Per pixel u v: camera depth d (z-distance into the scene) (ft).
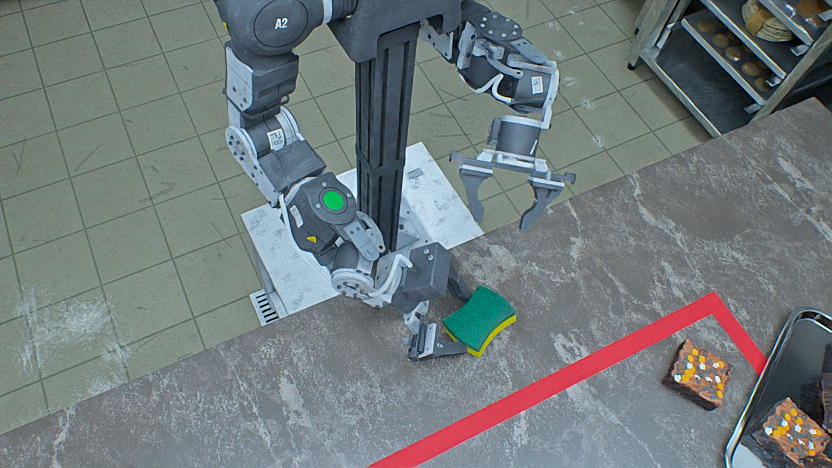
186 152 6.491
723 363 3.057
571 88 7.280
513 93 2.786
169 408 2.874
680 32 7.299
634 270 3.389
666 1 6.542
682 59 7.076
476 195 2.826
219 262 5.887
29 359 5.321
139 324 5.537
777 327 3.271
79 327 5.489
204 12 7.530
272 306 5.497
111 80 6.912
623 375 3.089
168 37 7.289
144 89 6.877
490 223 6.289
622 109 7.166
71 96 6.766
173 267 5.832
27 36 7.162
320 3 2.129
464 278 3.301
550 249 3.422
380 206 3.687
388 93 2.824
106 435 2.798
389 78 2.742
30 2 7.437
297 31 2.161
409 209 4.431
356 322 3.141
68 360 5.338
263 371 2.987
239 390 2.935
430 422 2.916
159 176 6.324
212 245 5.972
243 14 2.012
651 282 3.358
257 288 5.780
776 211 3.645
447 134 6.824
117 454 2.761
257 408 2.899
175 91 6.889
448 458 2.841
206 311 5.637
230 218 6.132
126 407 2.864
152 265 5.829
